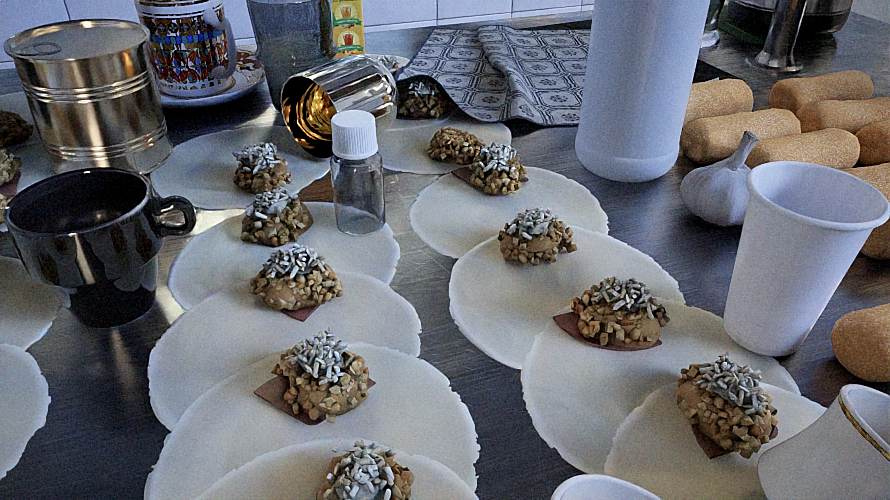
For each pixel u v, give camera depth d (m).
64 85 0.511
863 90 0.676
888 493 0.244
